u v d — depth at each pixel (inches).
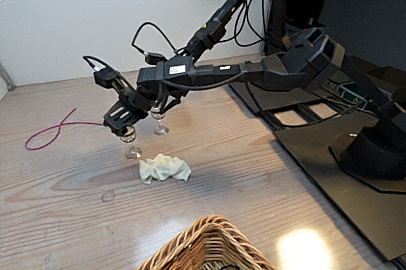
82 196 21.25
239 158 24.89
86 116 31.57
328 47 14.31
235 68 16.55
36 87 38.44
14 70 37.23
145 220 19.28
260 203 20.44
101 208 20.23
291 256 16.88
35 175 23.34
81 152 25.92
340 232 18.28
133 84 38.94
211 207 20.19
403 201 18.89
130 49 40.75
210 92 36.41
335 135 25.56
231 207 20.16
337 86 78.12
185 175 22.33
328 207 20.03
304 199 20.70
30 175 23.35
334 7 107.44
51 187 22.12
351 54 104.00
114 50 39.99
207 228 14.74
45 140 27.64
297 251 17.16
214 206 20.27
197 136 27.90
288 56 16.69
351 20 100.83
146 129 29.11
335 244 17.55
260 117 30.86
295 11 122.47
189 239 14.12
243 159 24.76
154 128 29.26
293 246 17.45
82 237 18.21
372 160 20.24
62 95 36.26
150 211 19.95
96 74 18.93
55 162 24.74
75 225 19.01
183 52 25.46
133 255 17.07
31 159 25.14
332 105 32.14
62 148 26.48
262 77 16.09
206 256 16.00
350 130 26.22
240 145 26.53
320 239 17.85
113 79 19.17
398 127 17.74
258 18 44.68
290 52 16.73
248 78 16.20
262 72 15.83
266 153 25.43
